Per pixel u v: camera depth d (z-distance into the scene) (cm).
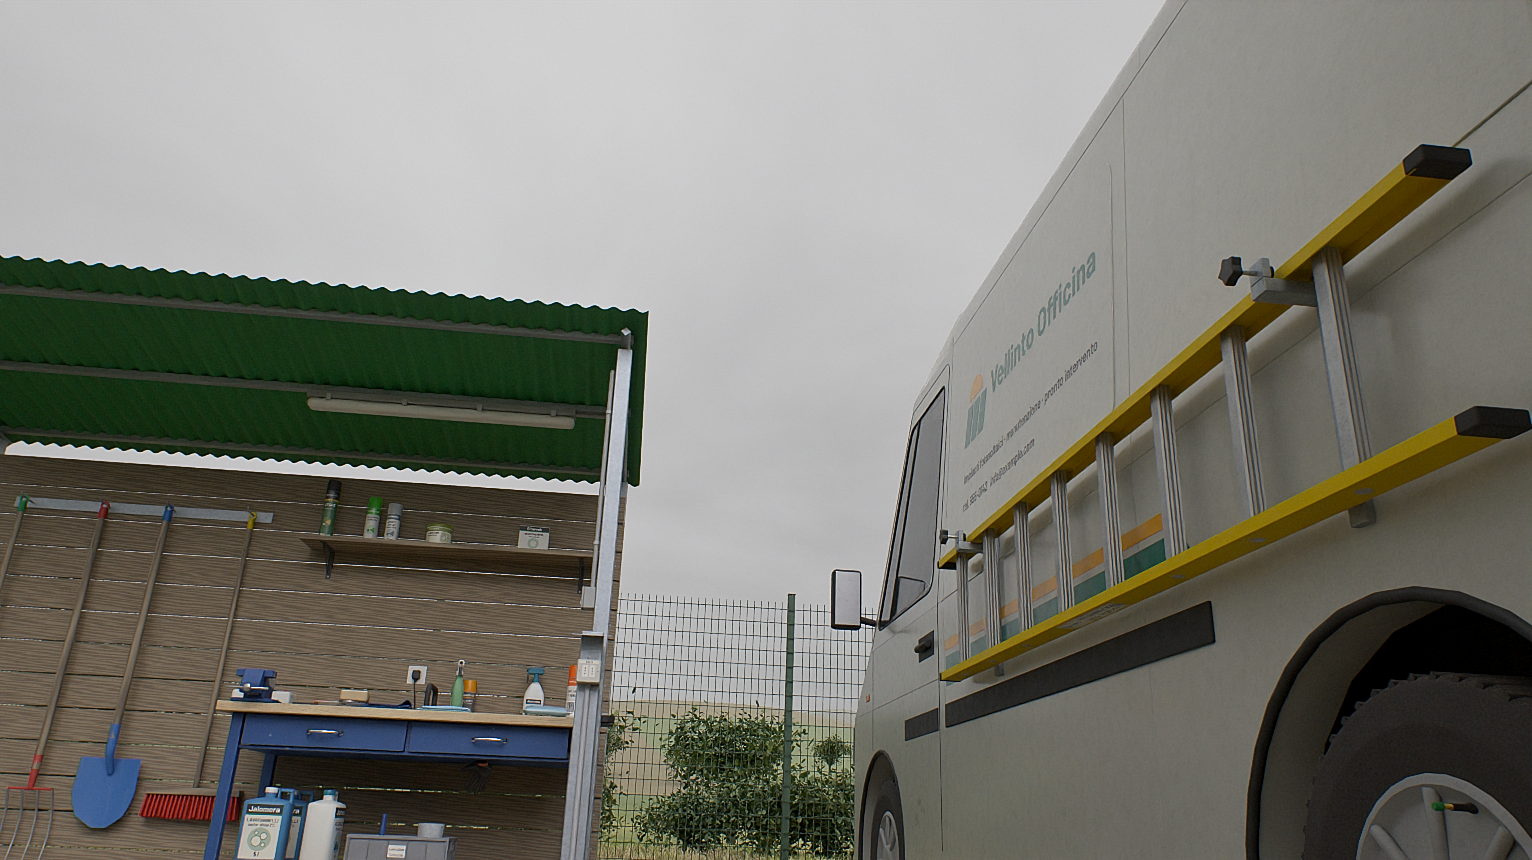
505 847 486.6
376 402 487.8
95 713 485.9
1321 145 184.2
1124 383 254.4
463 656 512.9
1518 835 134.5
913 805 409.1
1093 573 260.7
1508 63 142.5
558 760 445.1
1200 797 204.2
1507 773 135.7
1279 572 184.2
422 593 520.8
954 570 380.0
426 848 434.6
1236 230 209.7
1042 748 284.7
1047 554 291.6
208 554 515.4
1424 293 154.1
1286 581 182.0
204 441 537.3
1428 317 152.9
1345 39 181.3
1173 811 213.9
